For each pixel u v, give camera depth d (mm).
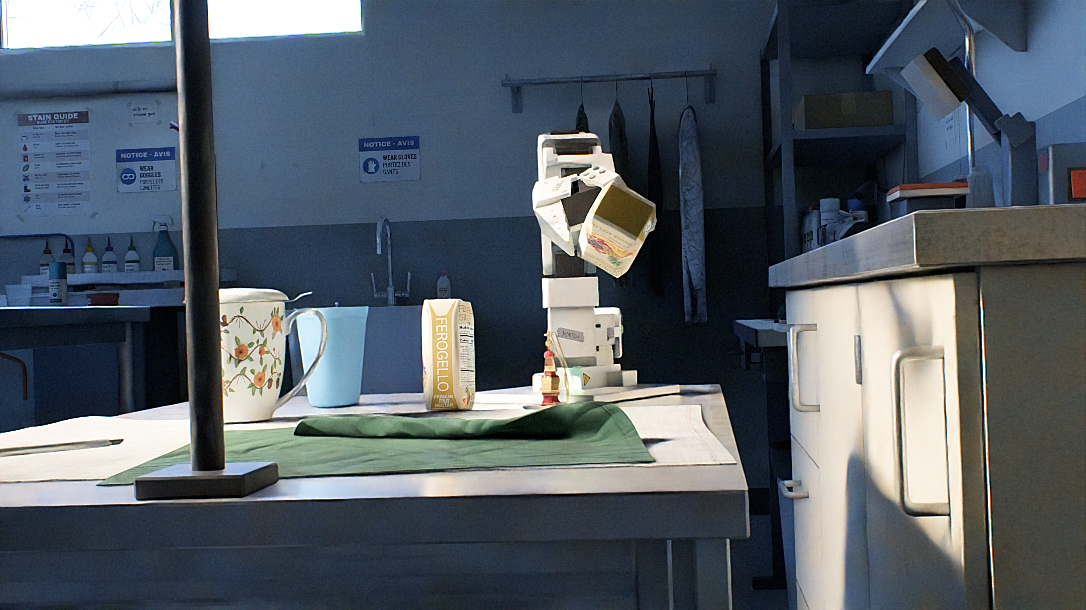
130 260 5341
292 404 1440
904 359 961
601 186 1117
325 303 5506
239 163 5537
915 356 960
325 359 1356
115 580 724
